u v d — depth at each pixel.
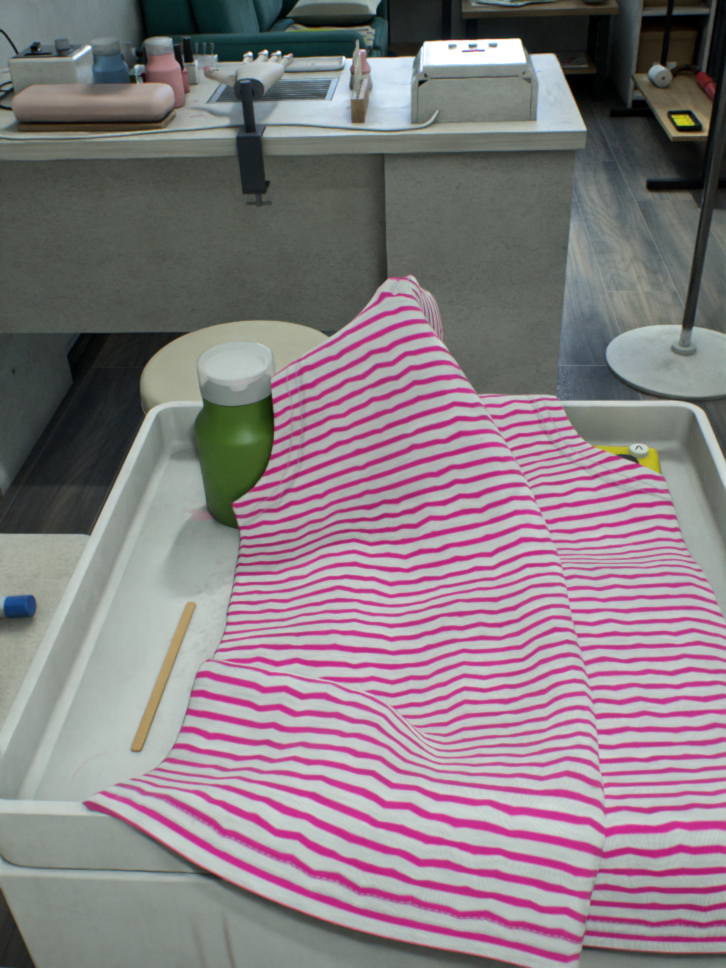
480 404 0.603
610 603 0.550
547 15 4.302
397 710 0.519
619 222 3.299
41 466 2.227
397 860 0.418
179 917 0.483
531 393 1.905
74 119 1.684
